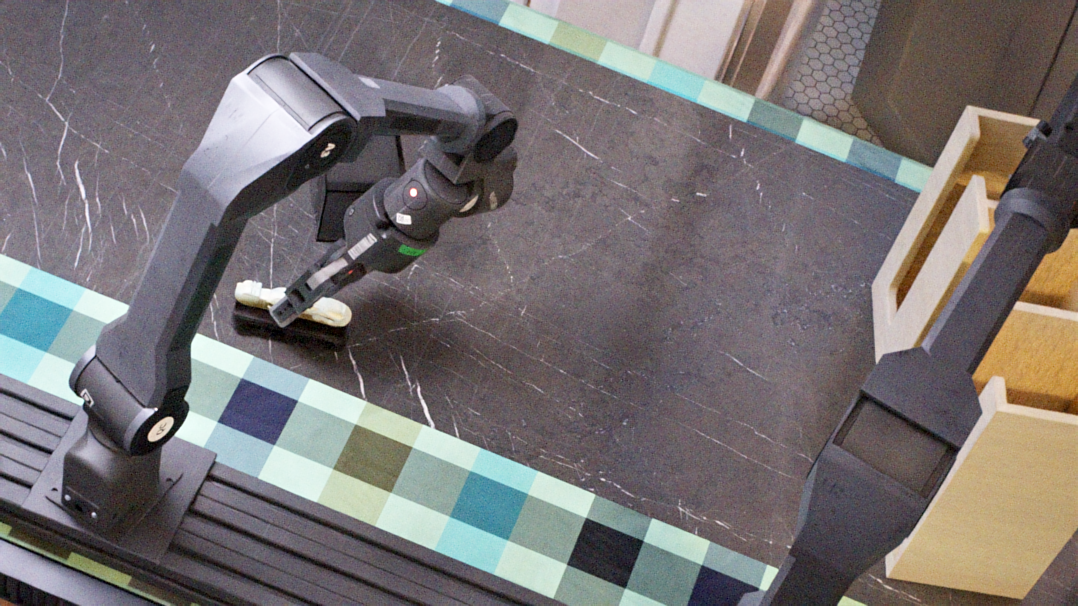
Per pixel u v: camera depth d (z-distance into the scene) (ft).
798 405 6.922
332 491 6.434
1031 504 6.238
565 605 6.201
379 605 6.094
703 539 6.575
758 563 6.562
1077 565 6.773
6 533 6.162
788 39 9.382
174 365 5.639
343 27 7.485
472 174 6.144
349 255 6.334
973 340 4.975
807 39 11.178
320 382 6.640
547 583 6.391
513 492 6.546
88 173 6.930
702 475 6.703
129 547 6.030
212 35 7.357
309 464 6.472
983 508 6.273
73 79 7.139
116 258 6.763
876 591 6.581
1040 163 5.197
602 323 6.962
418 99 5.715
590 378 6.832
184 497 6.151
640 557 6.499
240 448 6.459
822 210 7.411
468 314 6.886
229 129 5.280
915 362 4.929
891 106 11.647
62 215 6.819
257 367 6.632
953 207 6.864
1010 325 6.162
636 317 7.001
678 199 7.318
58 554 6.154
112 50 7.240
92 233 6.800
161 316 5.535
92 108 7.084
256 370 6.625
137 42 7.280
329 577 6.115
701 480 6.692
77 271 6.709
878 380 4.908
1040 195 5.148
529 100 7.448
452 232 7.060
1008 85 10.510
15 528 6.168
